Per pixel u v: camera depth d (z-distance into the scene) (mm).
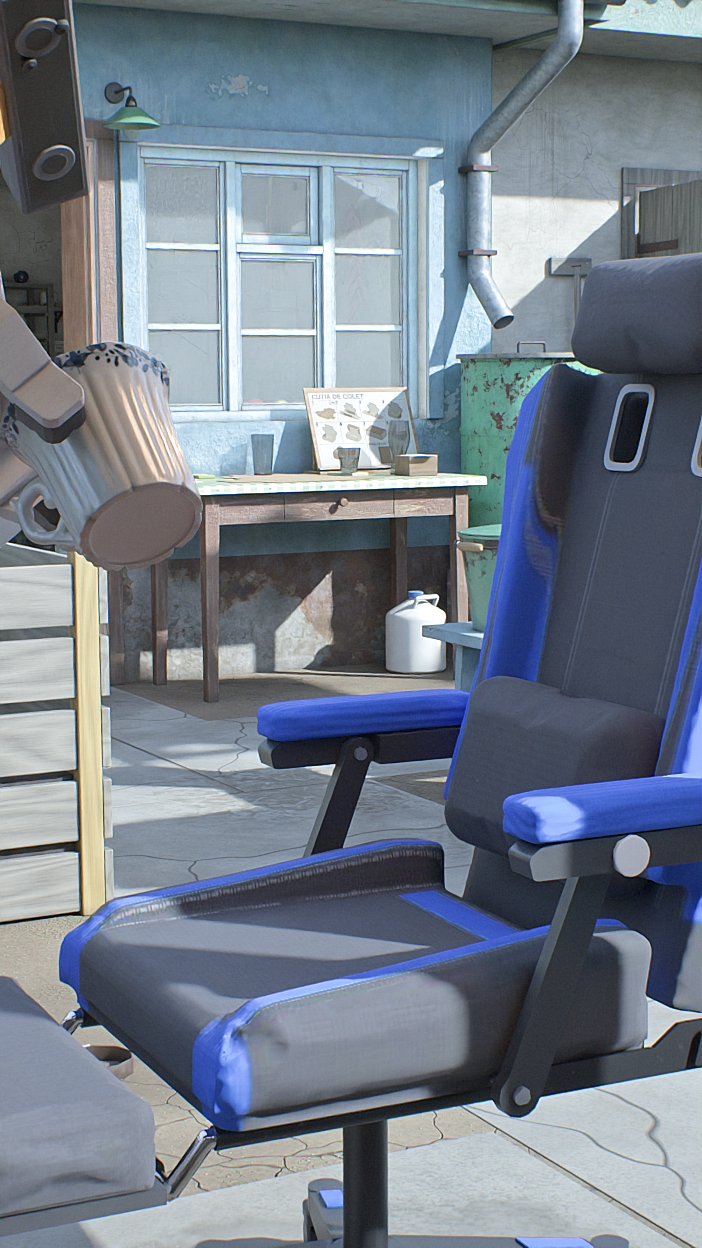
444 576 7963
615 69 8268
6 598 4027
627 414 2359
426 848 2382
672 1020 3464
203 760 5857
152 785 5500
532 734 2189
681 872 2034
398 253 7801
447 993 1913
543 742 2167
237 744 6110
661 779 1942
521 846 1876
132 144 7140
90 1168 1783
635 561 2263
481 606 5194
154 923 2223
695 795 1917
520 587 2396
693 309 2110
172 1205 2701
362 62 7556
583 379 2400
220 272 7461
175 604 7430
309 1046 1848
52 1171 1768
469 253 7761
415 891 2354
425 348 7818
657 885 2107
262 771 5686
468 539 5173
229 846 4778
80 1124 1789
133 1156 1806
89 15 7038
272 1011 1858
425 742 2452
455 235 7824
